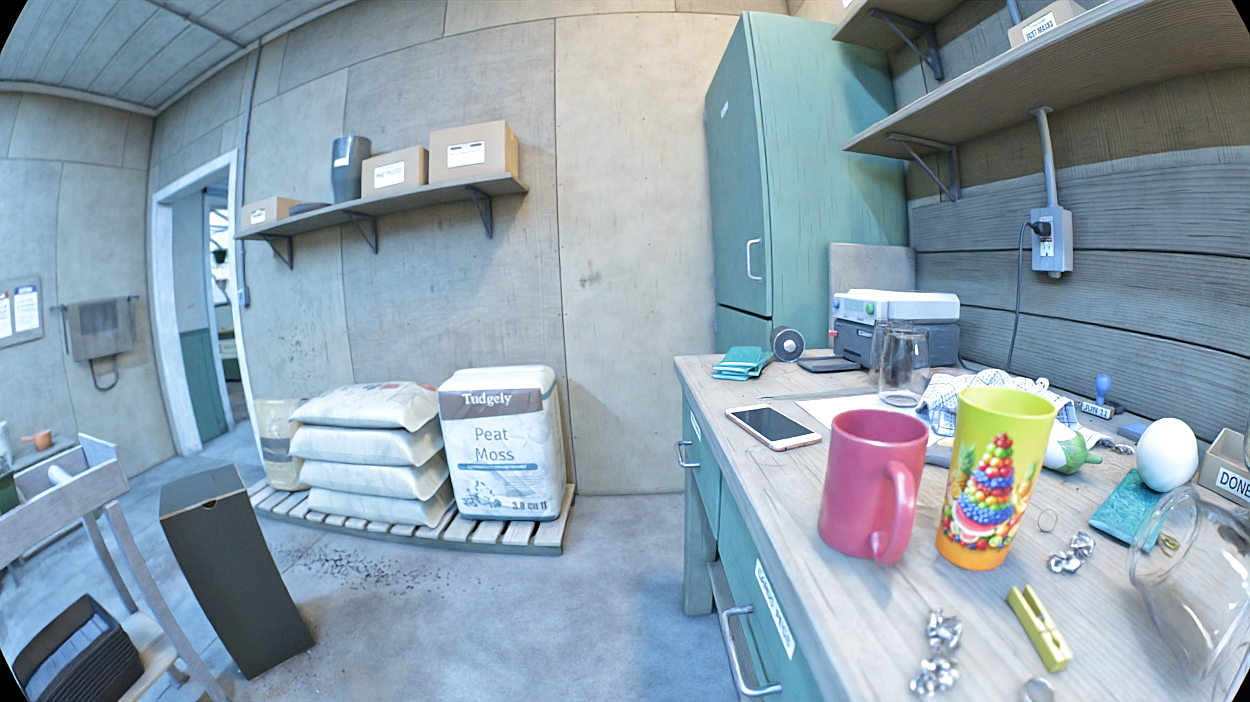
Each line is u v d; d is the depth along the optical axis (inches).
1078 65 11.13
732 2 62.03
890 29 31.47
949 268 34.90
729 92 48.98
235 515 28.79
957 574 8.28
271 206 58.96
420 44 63.00
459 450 60.12
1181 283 9.42
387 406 57.71
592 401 76.01
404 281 71.87
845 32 34.27
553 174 68.76
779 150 40.86
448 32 62.73
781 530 12.28
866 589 8.81
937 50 28.97
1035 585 6.63
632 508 74.19
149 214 66.24
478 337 73.86
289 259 69.70
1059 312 20.95
